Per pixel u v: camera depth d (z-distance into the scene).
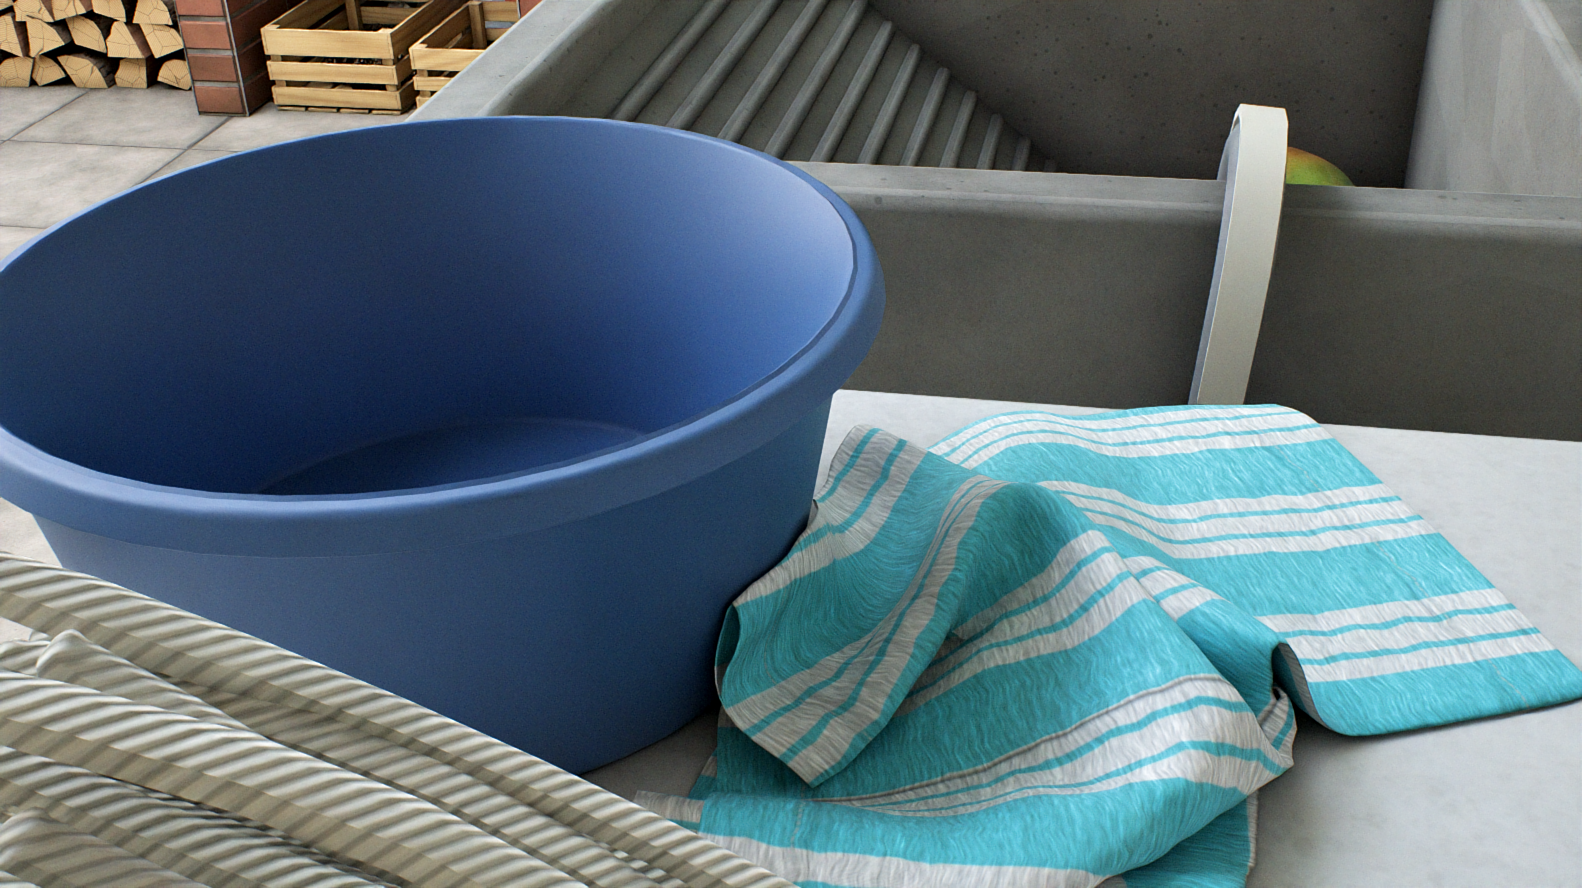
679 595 0.432
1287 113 1.314
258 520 0.370
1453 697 0.470
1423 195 0.704
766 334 0.551
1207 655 0.453
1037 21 1.317
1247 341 0.680
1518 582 0.519
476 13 3.659
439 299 0.600
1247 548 0.532
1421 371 0.713
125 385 0.531
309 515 0.369
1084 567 0.469
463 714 0.423
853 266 0.468
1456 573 0.520
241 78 3.453
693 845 0.244
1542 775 0.445
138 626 0.221
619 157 0.575
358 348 0.595
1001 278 0.731
